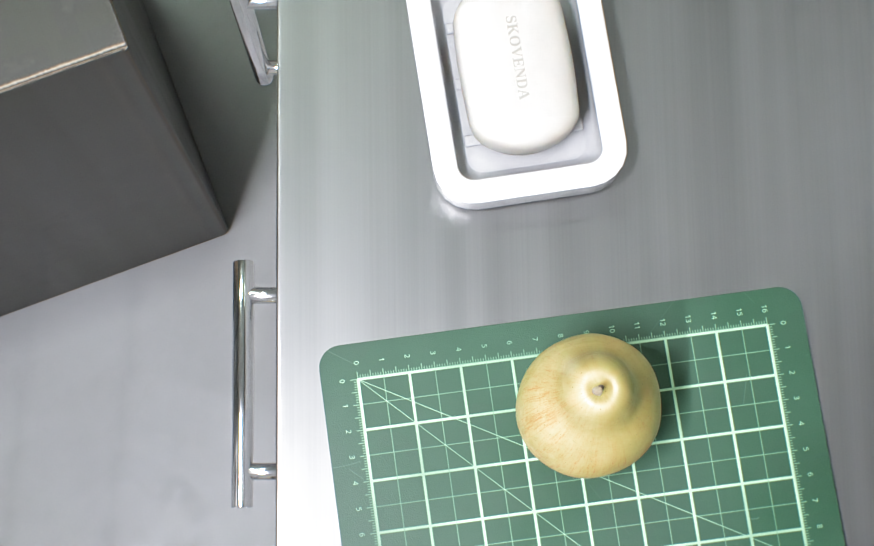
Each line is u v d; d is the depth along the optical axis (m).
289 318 0.866
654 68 0.890
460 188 0.856
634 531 0.845
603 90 0.865
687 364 0.860
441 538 0.844
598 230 0.875
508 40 0.850
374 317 0.867
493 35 0.851
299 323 0.866
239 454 0.963
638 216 0.877
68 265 1.638
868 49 0.893
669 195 0.879
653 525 0.846
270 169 1.764
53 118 1.233
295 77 0.889
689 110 0.887
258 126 1.772
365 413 0.855
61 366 1.727
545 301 0.869
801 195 0.879
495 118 0.844
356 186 0.879
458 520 0.846
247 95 1.778
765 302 0.866
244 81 1.780
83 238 1.565
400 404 0.856
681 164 0.881
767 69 0.891
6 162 1.287
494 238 0.874
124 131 1.319
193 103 1.776
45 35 1.152
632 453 0.801
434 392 0.857
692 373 0.859
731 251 0.874
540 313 0.867
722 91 0.888
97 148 1.334
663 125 0.885
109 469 1.709
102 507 1.702
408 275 0.871
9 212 1.407
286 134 0.883
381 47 0.892
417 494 0.848
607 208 0.877
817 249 0.874
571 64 0.858
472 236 0.874
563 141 0.875
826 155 0.883
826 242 0.875
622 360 0.784
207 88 1.779
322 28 0.894
